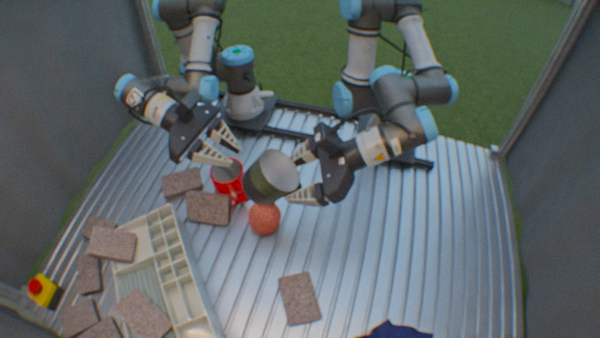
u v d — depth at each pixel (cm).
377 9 50.5
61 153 64.2
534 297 48.8
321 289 58.6
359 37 56.0
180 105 47.7
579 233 40.1
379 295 57.0
